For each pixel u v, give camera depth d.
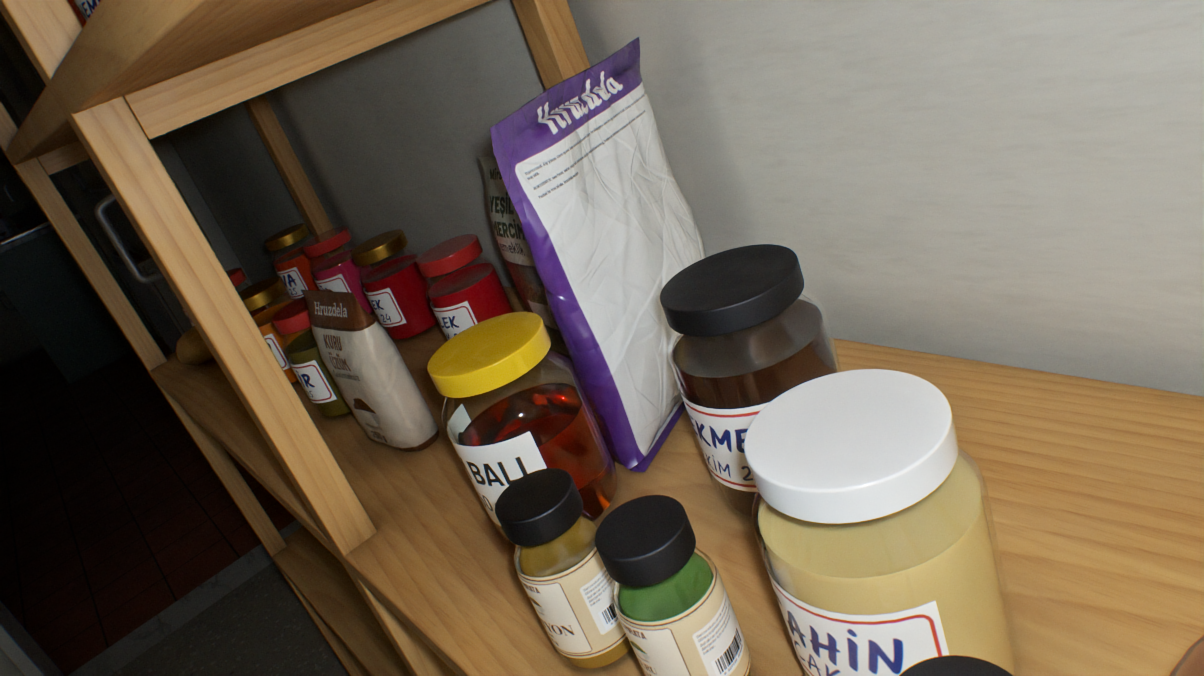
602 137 0.565
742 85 0.603
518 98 0.830
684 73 0.640
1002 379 0.520
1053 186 0.470
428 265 0.799
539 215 0.511
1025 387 0.505
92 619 2.503
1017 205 0.492
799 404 0.337
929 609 0.296
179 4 0.222
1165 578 0.359
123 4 0.266
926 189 0.533
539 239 0.514
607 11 0.669
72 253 1.202
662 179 0.614
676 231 0.606
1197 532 0.373
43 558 3.027
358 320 0.668
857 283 0.620
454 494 0.632
